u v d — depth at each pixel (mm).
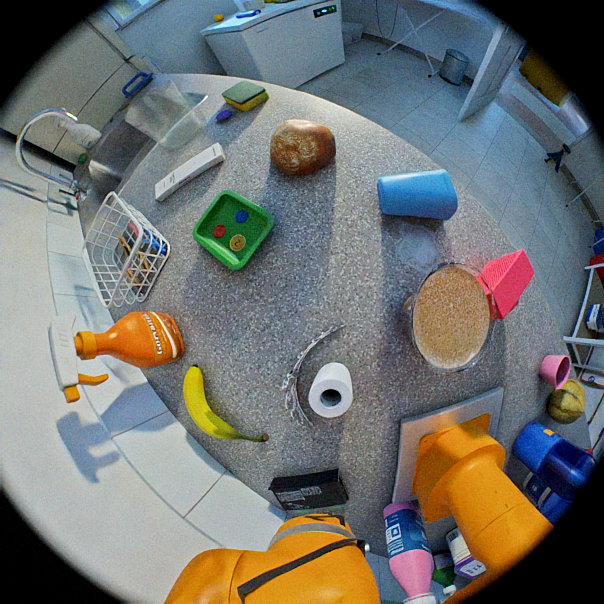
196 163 333
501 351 230
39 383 143
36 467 64
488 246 244
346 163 297
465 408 225
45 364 171
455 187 259
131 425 242
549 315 201
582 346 575
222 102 362
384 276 280
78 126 384
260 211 296
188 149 365
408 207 239
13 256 176
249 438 289
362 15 866
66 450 119
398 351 271
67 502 67
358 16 904
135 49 510
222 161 342
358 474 266
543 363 193
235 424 310
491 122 939
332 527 106
